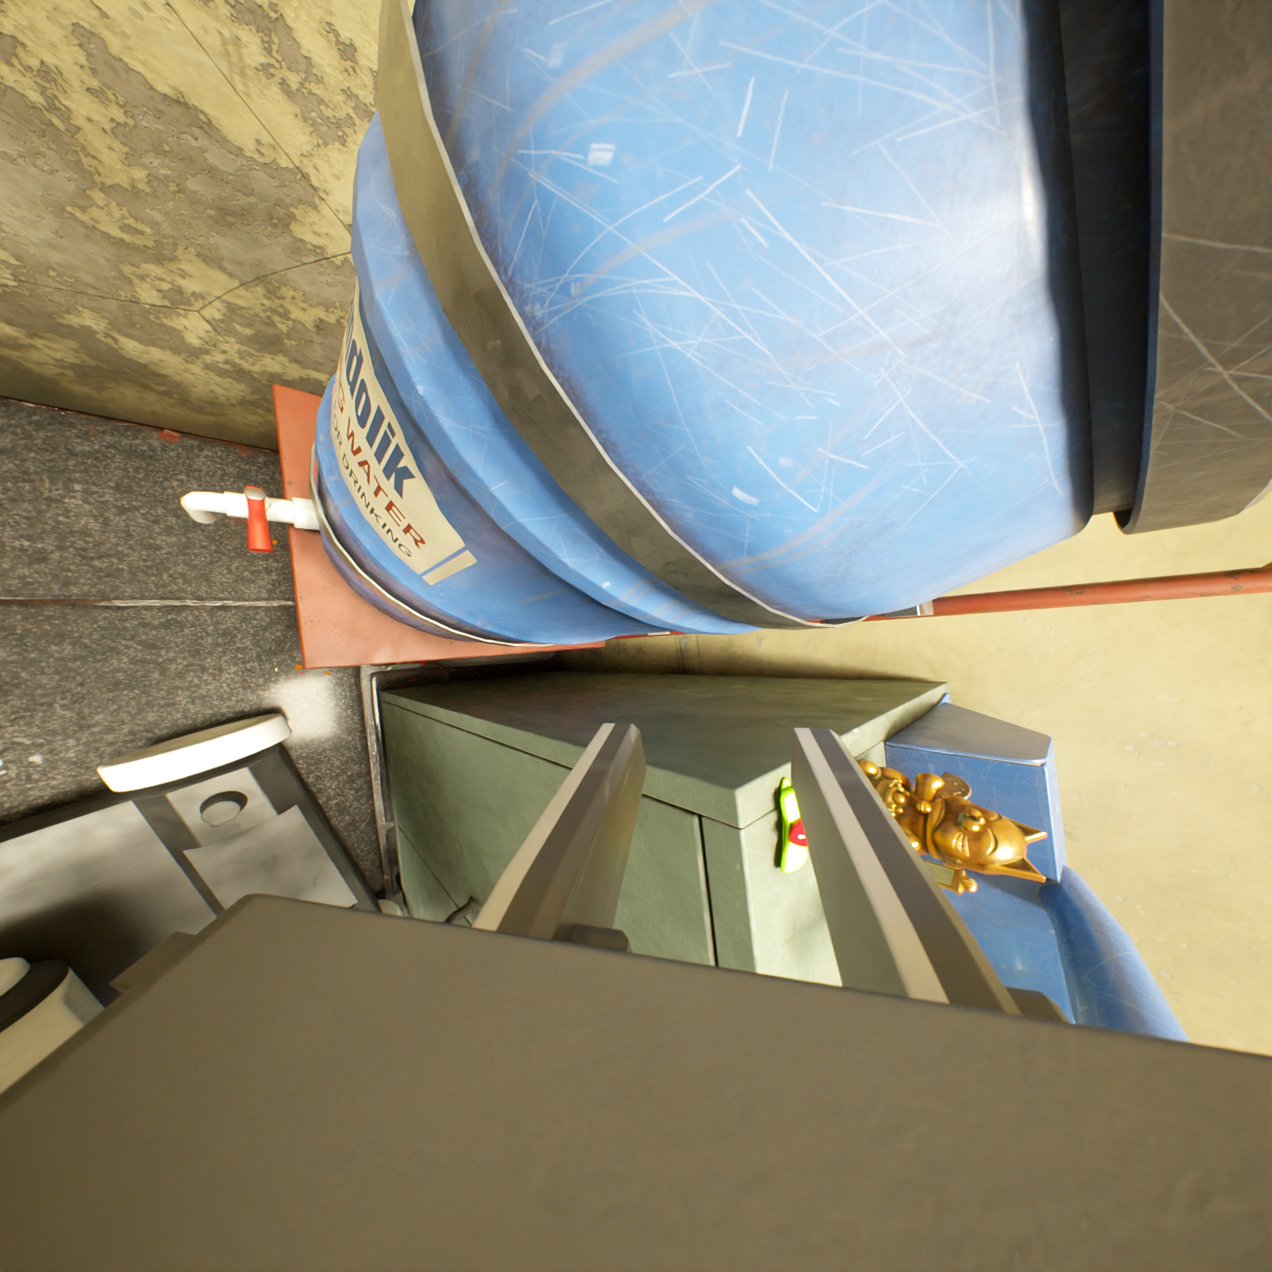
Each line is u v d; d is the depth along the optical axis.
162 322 0.467
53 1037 0.337
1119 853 0.372
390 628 0.518
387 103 0.109
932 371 0.096
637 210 0.087
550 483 0.155
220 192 0.343
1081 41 0.067
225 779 0.542
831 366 0.097
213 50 0.264
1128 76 0.067
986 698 0.434
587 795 0.068
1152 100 0.062
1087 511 0.147
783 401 0.103
